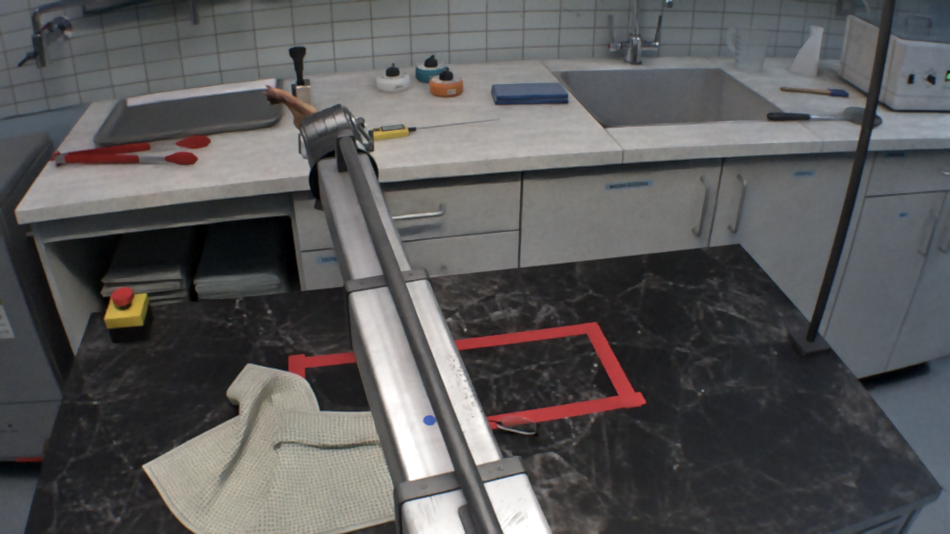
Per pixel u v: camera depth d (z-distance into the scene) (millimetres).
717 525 864
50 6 1452
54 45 1657
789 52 2061
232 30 1749
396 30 1835
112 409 1041
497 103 1633
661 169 1503
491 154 1409
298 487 921
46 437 1687
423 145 1448
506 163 1404
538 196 1485
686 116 1991
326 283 1502
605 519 884
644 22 1939
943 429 1945
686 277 1347
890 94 1694
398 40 1850
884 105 1747
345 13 1786
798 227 1660
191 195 1315
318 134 894
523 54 1932
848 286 1805
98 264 1693
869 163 1600
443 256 1519
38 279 1564
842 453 952
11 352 1533
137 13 1669
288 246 1930
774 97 1739
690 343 1181
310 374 1124
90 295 1611
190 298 1688
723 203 1580
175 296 1616
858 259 1760
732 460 958
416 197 1436
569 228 1539
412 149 1432
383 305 641
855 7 2010
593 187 1497
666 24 1952
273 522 862
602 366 1137
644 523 875
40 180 1362
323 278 1494
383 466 961
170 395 1074
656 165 1496
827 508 870
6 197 1412
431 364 543
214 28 1736
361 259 699
